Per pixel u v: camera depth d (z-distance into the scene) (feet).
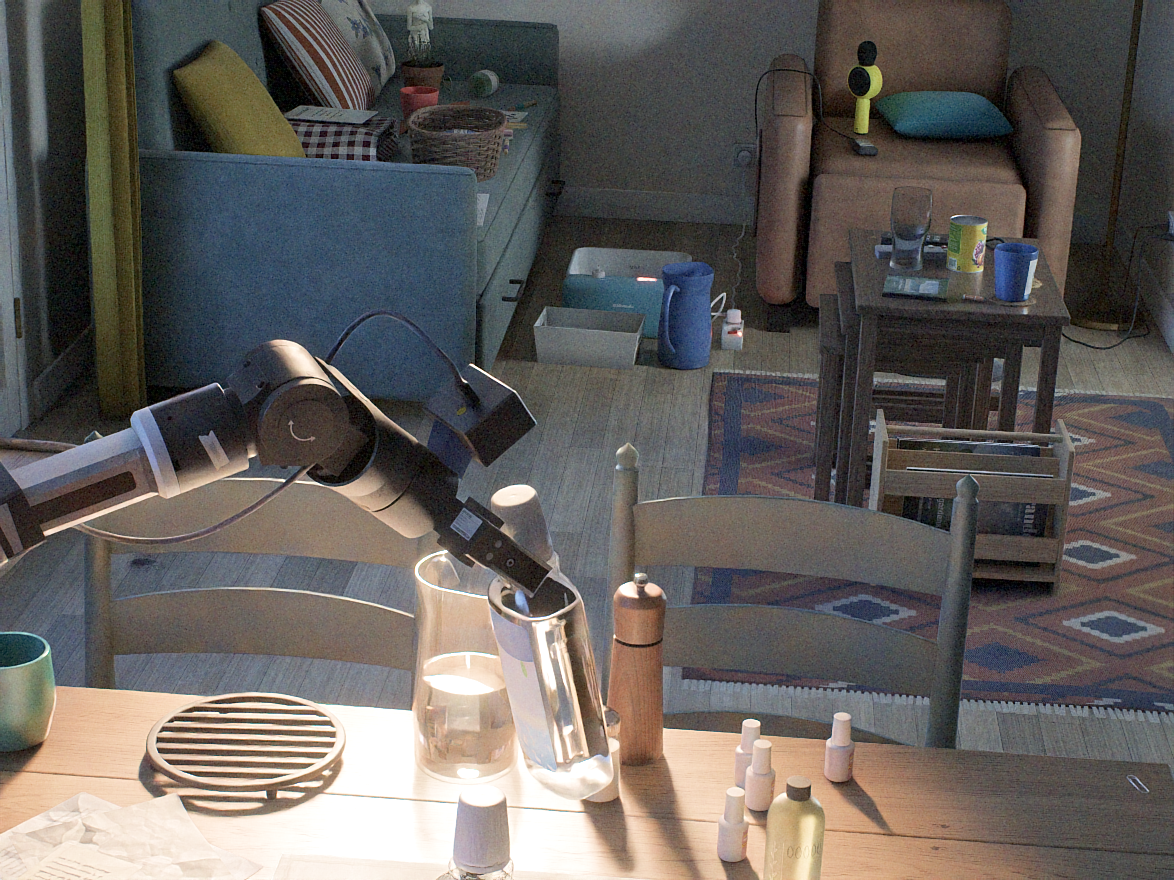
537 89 21.331
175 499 7.551
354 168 15.804
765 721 7.730
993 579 14.093
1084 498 15.474
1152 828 6.369
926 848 6.223
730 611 7.652
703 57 21.719
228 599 7.642
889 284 14.334
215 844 6.116
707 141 22.006
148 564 13.906
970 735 12.117
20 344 15.879
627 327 18.215
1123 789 6.579
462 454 4.804
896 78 20.065
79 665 12.555
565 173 22.245
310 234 15.974
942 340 14.276
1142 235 20.673
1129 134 21.620
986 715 12.347
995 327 14.037
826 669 7.667
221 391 4.510
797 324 19.141
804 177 18.373
